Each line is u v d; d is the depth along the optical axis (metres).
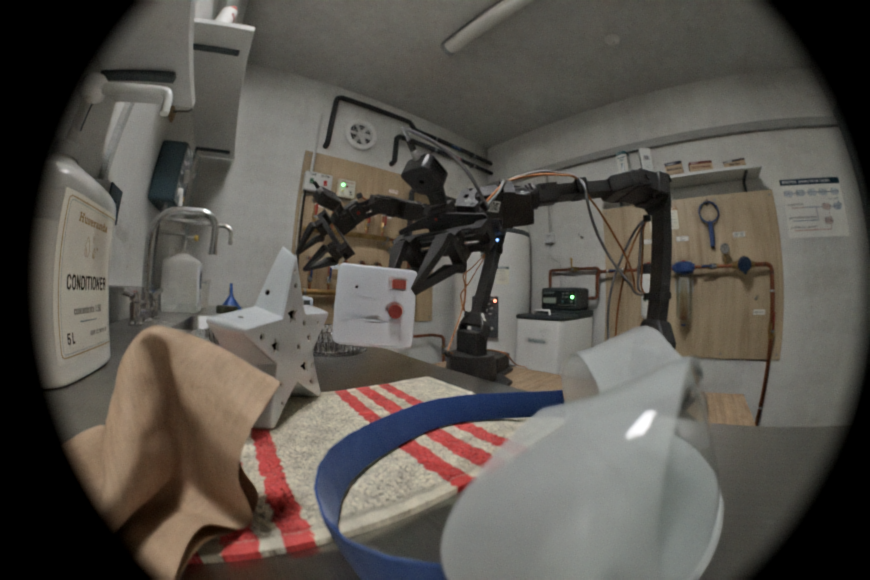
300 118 1.530
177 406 0.074
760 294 1.007
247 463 0.105
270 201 1.443
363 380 0.297
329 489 0.087
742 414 0.319
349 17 1.065
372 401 0.226
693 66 1.073
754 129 0.929
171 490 0.057
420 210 0.624
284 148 1.479
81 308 0.110
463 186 2.495
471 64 1.530
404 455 0.142
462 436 0.169
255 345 0.142
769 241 0.960
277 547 0.058
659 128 1.481
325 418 0.181
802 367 0.732
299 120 1.527
